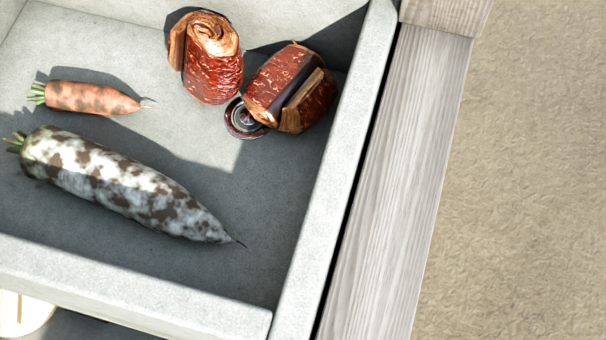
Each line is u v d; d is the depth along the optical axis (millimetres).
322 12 722
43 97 796
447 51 661
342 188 589
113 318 671
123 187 697
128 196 696
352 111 623
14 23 873
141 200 694
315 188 590
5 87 831
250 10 759
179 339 673
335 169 597
